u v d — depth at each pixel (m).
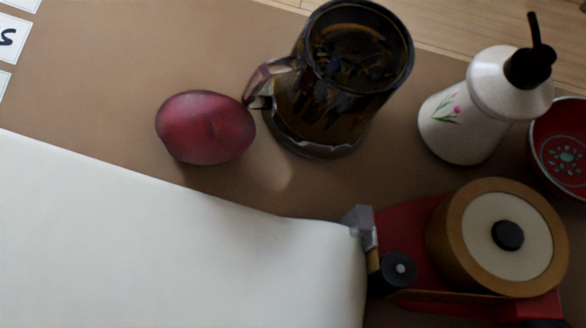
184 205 0.760
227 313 0.713
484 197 0.709
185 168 0.778
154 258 0.738
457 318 0.713
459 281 0.699
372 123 0.798
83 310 0.718
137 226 0.751
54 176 0.774
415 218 0.751
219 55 0.833
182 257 0.738
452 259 0.692
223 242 0.744
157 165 0.779
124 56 0.833
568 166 0.766
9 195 0.766
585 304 0.718
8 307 0.719
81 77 0.822
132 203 0.761
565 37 1.661
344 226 0.720
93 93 0.814
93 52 0.835
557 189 0.727
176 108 0.737
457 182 0.770
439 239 0.709
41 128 0.797
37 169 0.777
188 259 0.737
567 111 0.774
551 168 0.765
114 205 0.761
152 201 0.762
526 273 0.680
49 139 0.792
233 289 0.724
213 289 0.724
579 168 0.765
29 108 0.807
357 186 0.769
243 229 0.749
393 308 0.718
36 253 0.741
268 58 0.831
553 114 0.775
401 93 0.812
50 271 0.733
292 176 0.774
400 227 0.747
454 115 0.731
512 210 0.704
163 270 0.733
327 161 0.780
